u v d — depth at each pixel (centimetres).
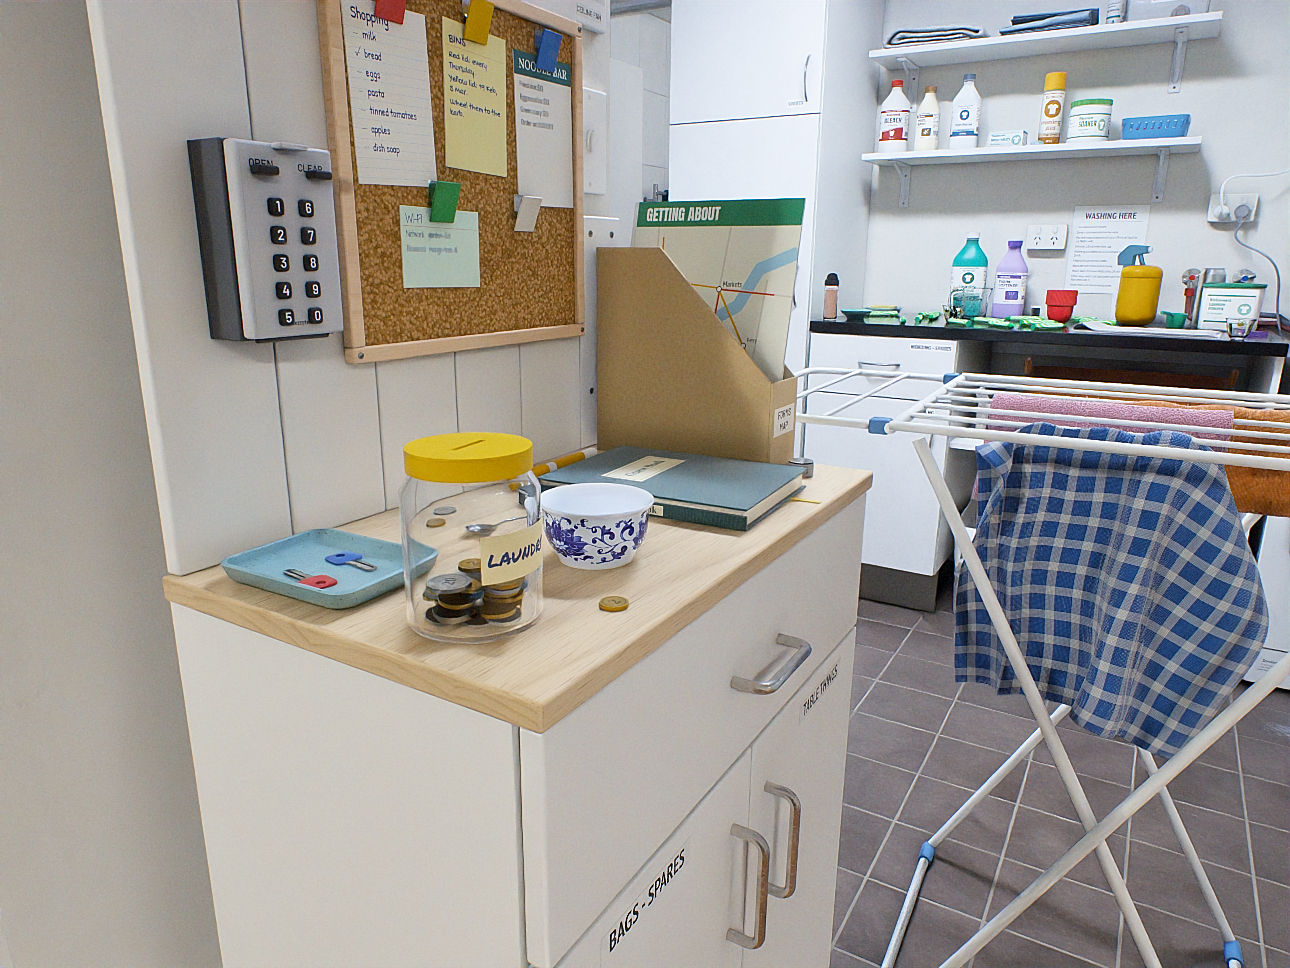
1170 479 91.4
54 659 63.4
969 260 279.3
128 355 64.9
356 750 55.7
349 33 67.4
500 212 85.4
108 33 53.5
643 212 102.7
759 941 74.9
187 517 62.5
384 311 74.5
